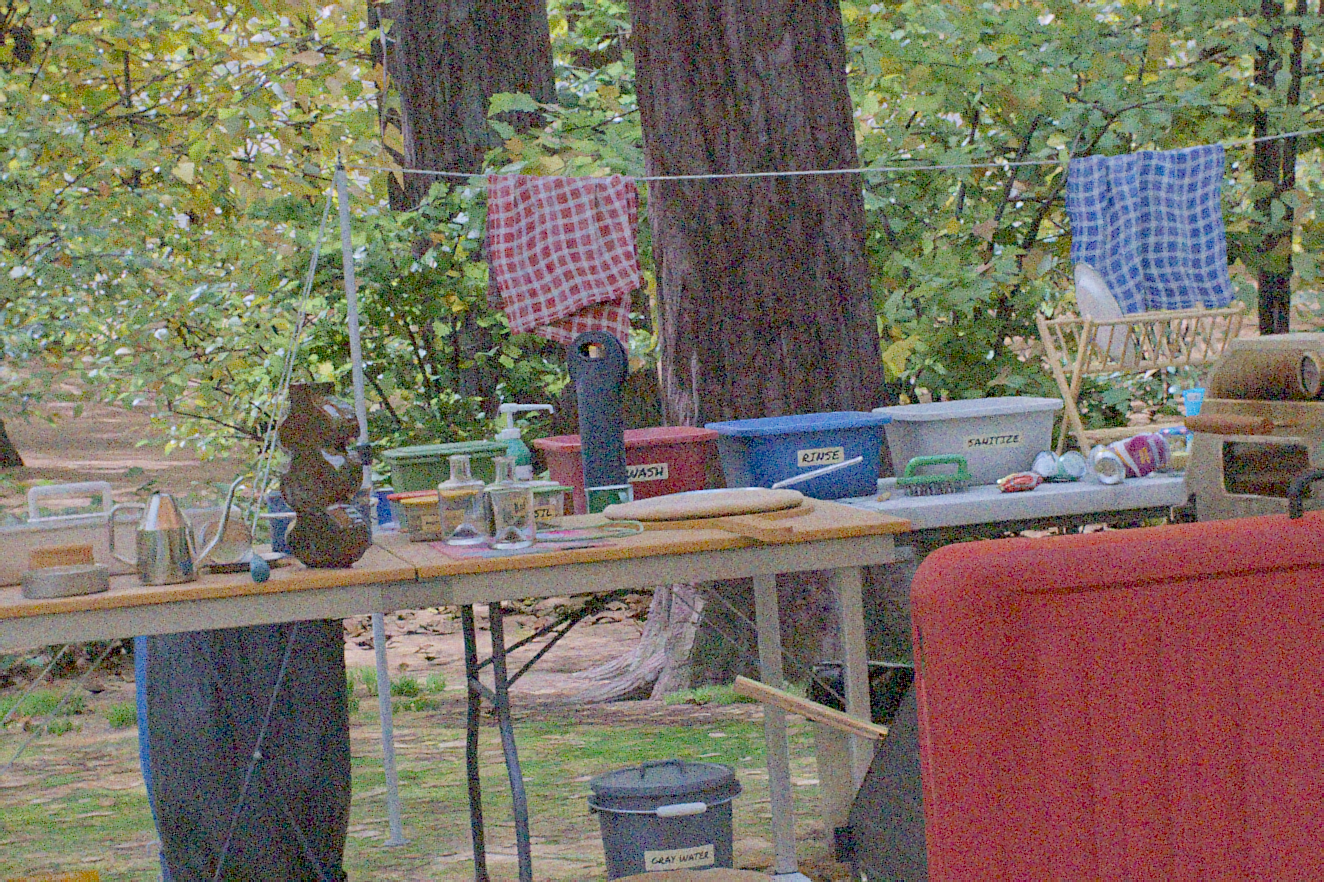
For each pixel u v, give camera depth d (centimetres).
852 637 443.9
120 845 762.4
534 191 735.8
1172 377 1742.9
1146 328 665.8
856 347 955.4
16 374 1781.2
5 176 2064.0
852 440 646.5
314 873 605.2
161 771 603.4
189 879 605.5
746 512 456.2
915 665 213.1
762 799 756.1
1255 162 1286.0
